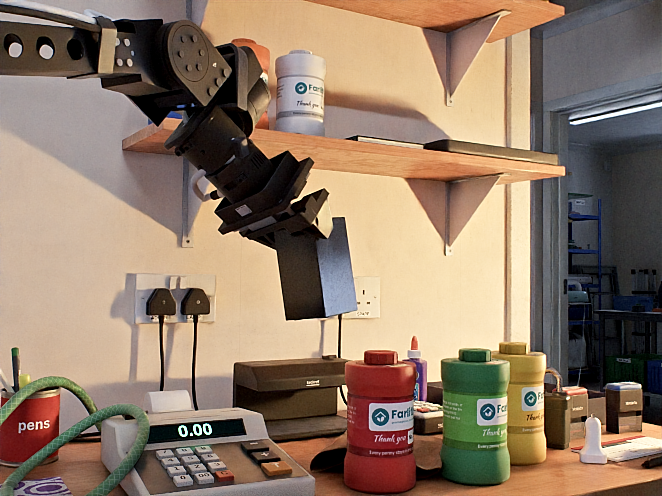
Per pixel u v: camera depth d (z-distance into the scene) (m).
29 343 1.181
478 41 1.565
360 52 1.525
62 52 0.545
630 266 8.367
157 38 0.626
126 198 1.268
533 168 1.464
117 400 1.250
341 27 1.503
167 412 1.061
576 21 4.231
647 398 6.161
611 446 1.142
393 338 1.548
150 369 1.281
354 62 1.517
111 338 1.248
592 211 8.421
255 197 0.700
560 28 4.335
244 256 1.378
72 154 1.224
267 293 1.400
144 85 0.628
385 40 1.559
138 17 1.288
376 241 1.532
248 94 0.726
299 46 1.451
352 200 1.505
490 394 0.936
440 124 1.629
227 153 0.694
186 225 1.317
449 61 1.641
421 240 1.593
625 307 6.043
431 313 1.601
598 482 0.953
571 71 4.270
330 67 1.487
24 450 0.996
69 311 1.214
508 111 1.726
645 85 3.829
